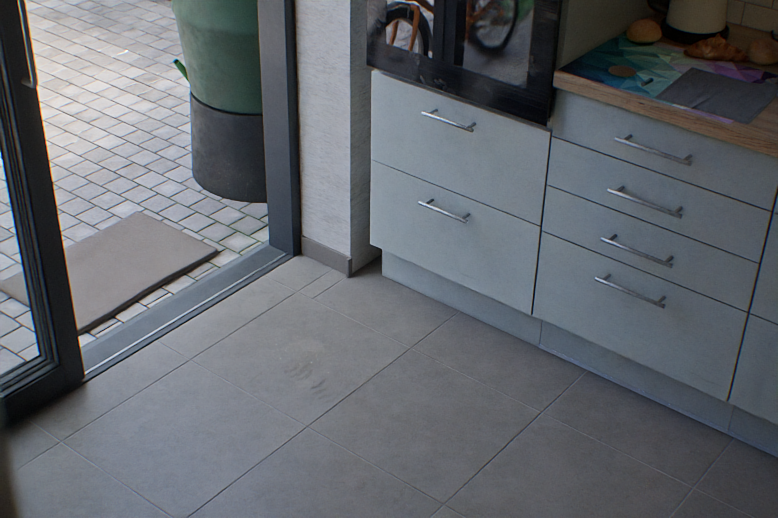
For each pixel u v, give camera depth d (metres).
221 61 3.747
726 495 2.853
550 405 3.133
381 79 3.199
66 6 5.605
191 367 3.233
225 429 3.015
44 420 3.027
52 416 3.041
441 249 3.339
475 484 2.864
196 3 3.660
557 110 2.867
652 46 2.946
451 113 3.090
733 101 2.667
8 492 0.349
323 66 3.326
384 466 2.911
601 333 3.092
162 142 4.402
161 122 4.558
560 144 2.906
